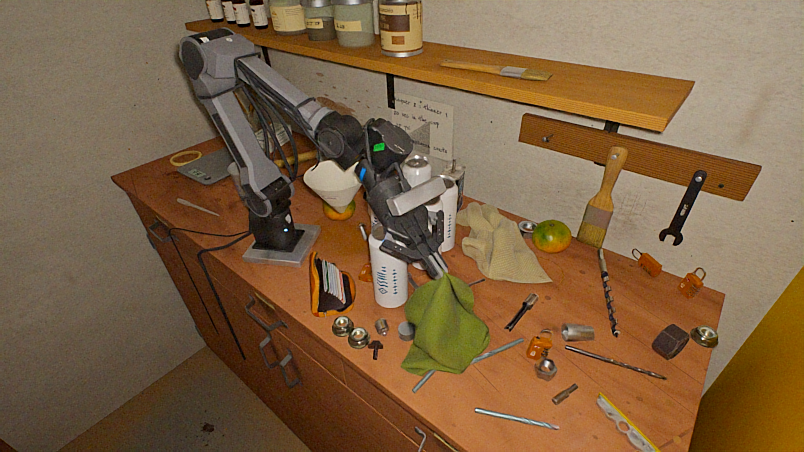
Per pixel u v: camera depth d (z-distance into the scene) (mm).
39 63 1038
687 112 670
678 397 600
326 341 700
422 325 638
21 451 1348
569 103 590
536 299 744
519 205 980
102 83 1155
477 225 902
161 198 1100
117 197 1293
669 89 606
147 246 1425
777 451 472
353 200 981
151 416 1533
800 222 645
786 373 542
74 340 1350
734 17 579
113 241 1332
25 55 1013
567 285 790
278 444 1434
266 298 799
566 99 590
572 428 568
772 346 633
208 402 1571
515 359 660
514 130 891
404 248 614
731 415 670
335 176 799
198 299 1334
